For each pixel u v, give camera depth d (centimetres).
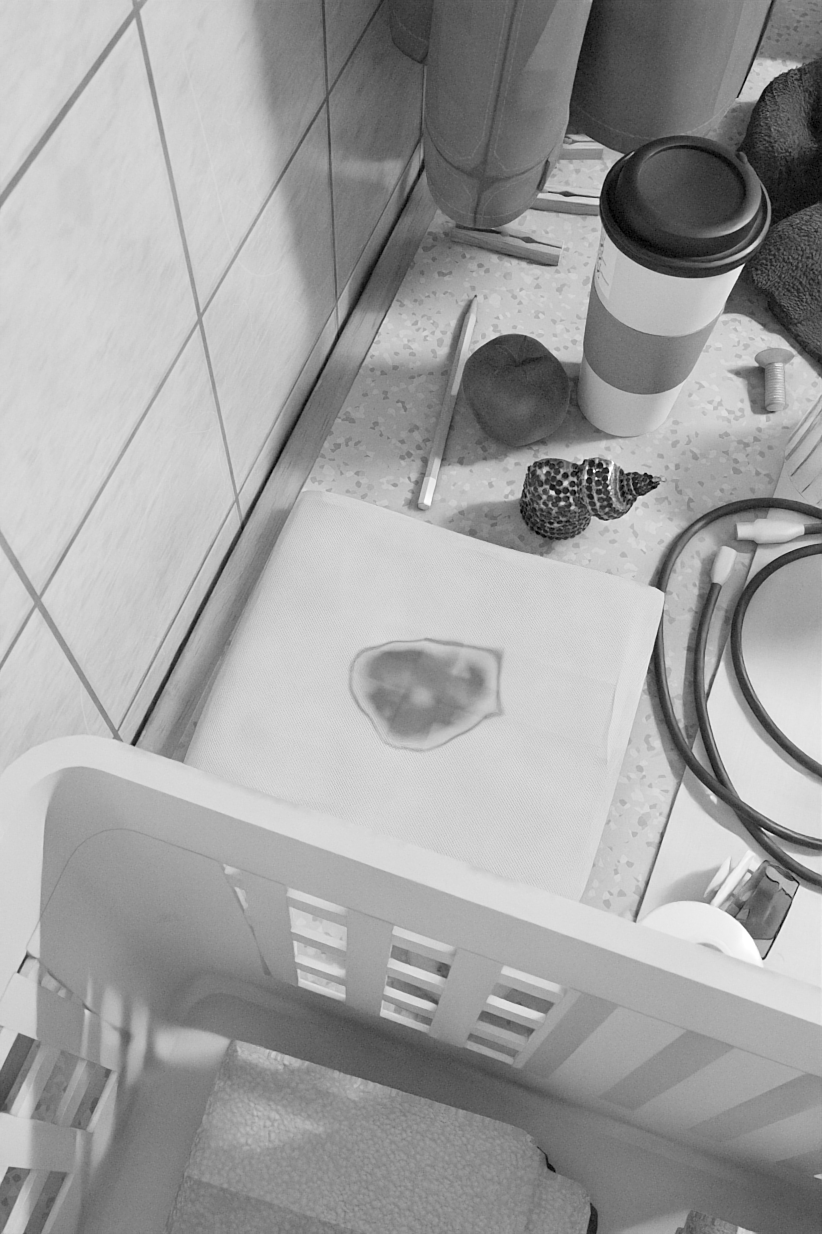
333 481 67.5
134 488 50.5
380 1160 46.9
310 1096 47.8
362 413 69.6
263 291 57.9
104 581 50.7
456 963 39.4
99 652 52.9
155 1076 53.0
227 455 60.9
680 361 62.6
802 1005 32.4
